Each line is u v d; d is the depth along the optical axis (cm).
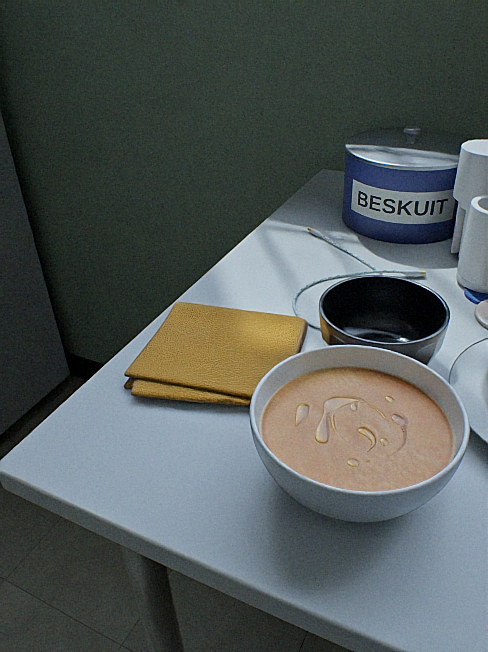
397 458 37.6
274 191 107.4
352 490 33.4
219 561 36.9
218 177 111.5
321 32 88.4
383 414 41.1
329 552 37.1
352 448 38.5
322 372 45.4
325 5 86.0
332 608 33.9
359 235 76.1
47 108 122.0
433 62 83.4
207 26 96.2
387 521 38.9
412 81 86.1
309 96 94.7
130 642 103.7
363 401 42.4
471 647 31.5
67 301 154.6
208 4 94.1
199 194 115.7
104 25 105.1
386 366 44.9
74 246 141.5
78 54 111.1
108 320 150.7
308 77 93.1
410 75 85.8
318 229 78.2
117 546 121.0
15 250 134.9
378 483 36.0
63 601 110.9
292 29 90.2
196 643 103.2
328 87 92.5
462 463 42.9
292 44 91.4
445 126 87.4
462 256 62.7
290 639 103.2
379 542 37.6
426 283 65.1
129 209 126.6
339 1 84.8
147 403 50.0
